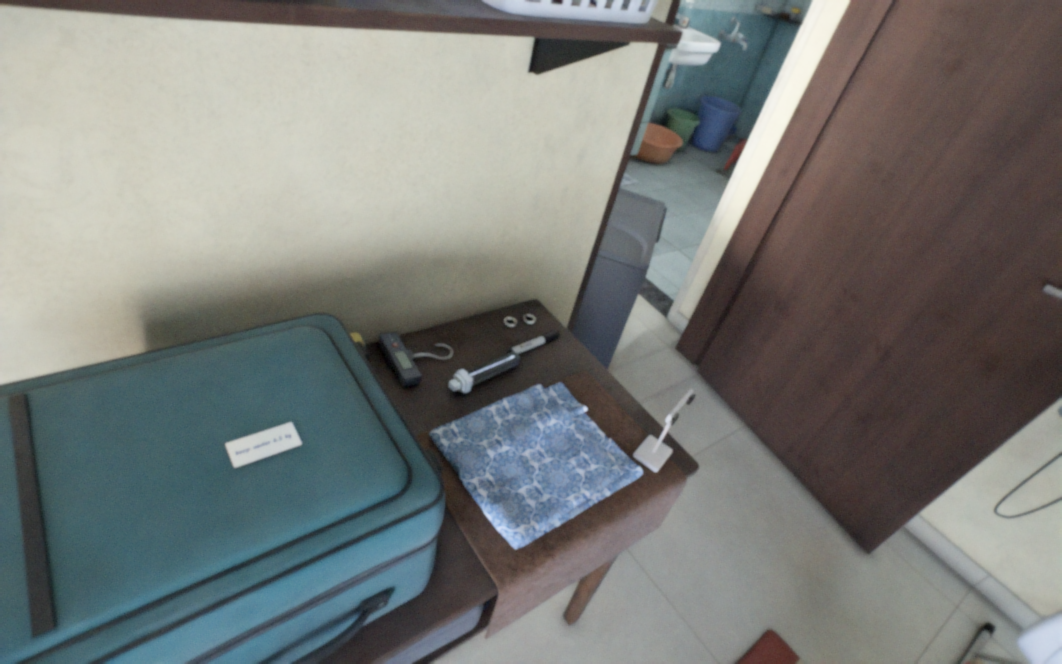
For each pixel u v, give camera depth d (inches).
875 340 67.64
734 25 165.10
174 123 27.77
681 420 85.35
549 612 59.59
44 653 17.74
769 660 60.26
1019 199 53.67
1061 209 51.33
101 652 18.16
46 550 19.64
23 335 30.01
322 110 31.52
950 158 57.76
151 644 18.89
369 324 44.09
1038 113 51.53
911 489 67.17
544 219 48.19
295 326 30.51
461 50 34.06
